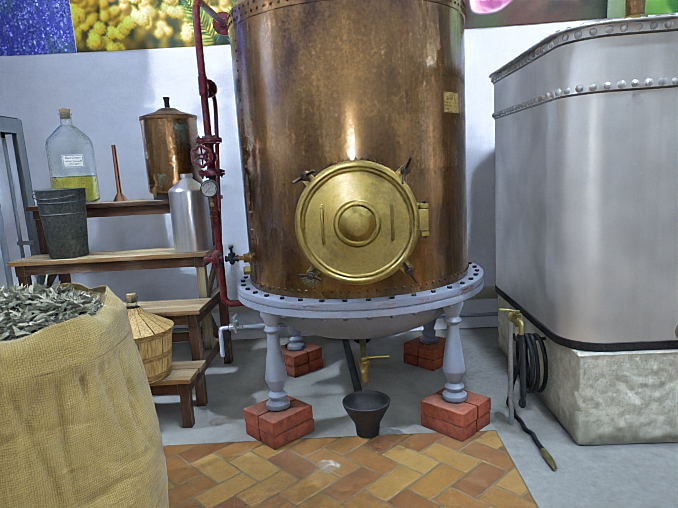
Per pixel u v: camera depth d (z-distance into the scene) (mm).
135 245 3706
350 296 2173
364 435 2325
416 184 2153
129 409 1524
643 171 2023
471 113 3526
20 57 3516
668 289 2095
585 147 2037
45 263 2829
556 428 2328
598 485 1923
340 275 1978
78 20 3468
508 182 2813
